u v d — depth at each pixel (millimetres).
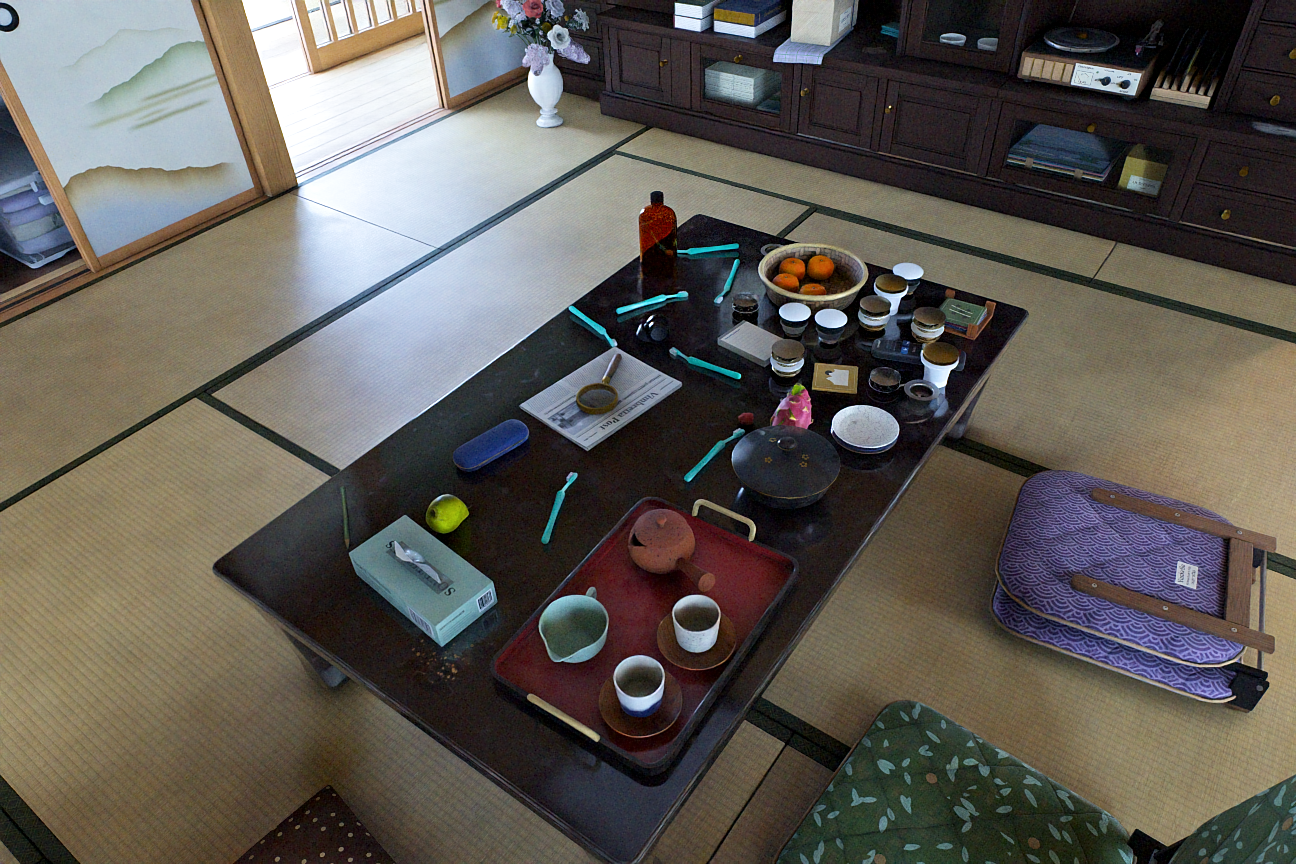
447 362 2647
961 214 3204
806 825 1506
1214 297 2748
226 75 3238
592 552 1567
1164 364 2508
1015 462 2234
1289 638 1818
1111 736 1672
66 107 2869
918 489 2177
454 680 1413
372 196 3494
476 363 2637
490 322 2798
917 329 2031
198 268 3123
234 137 3357
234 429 2450
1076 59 2875
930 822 1489
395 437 1863
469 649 1456
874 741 1609
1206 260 2883
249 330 2816
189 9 3064
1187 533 1862
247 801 1641
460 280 2995
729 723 1338
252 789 1658
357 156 3787
